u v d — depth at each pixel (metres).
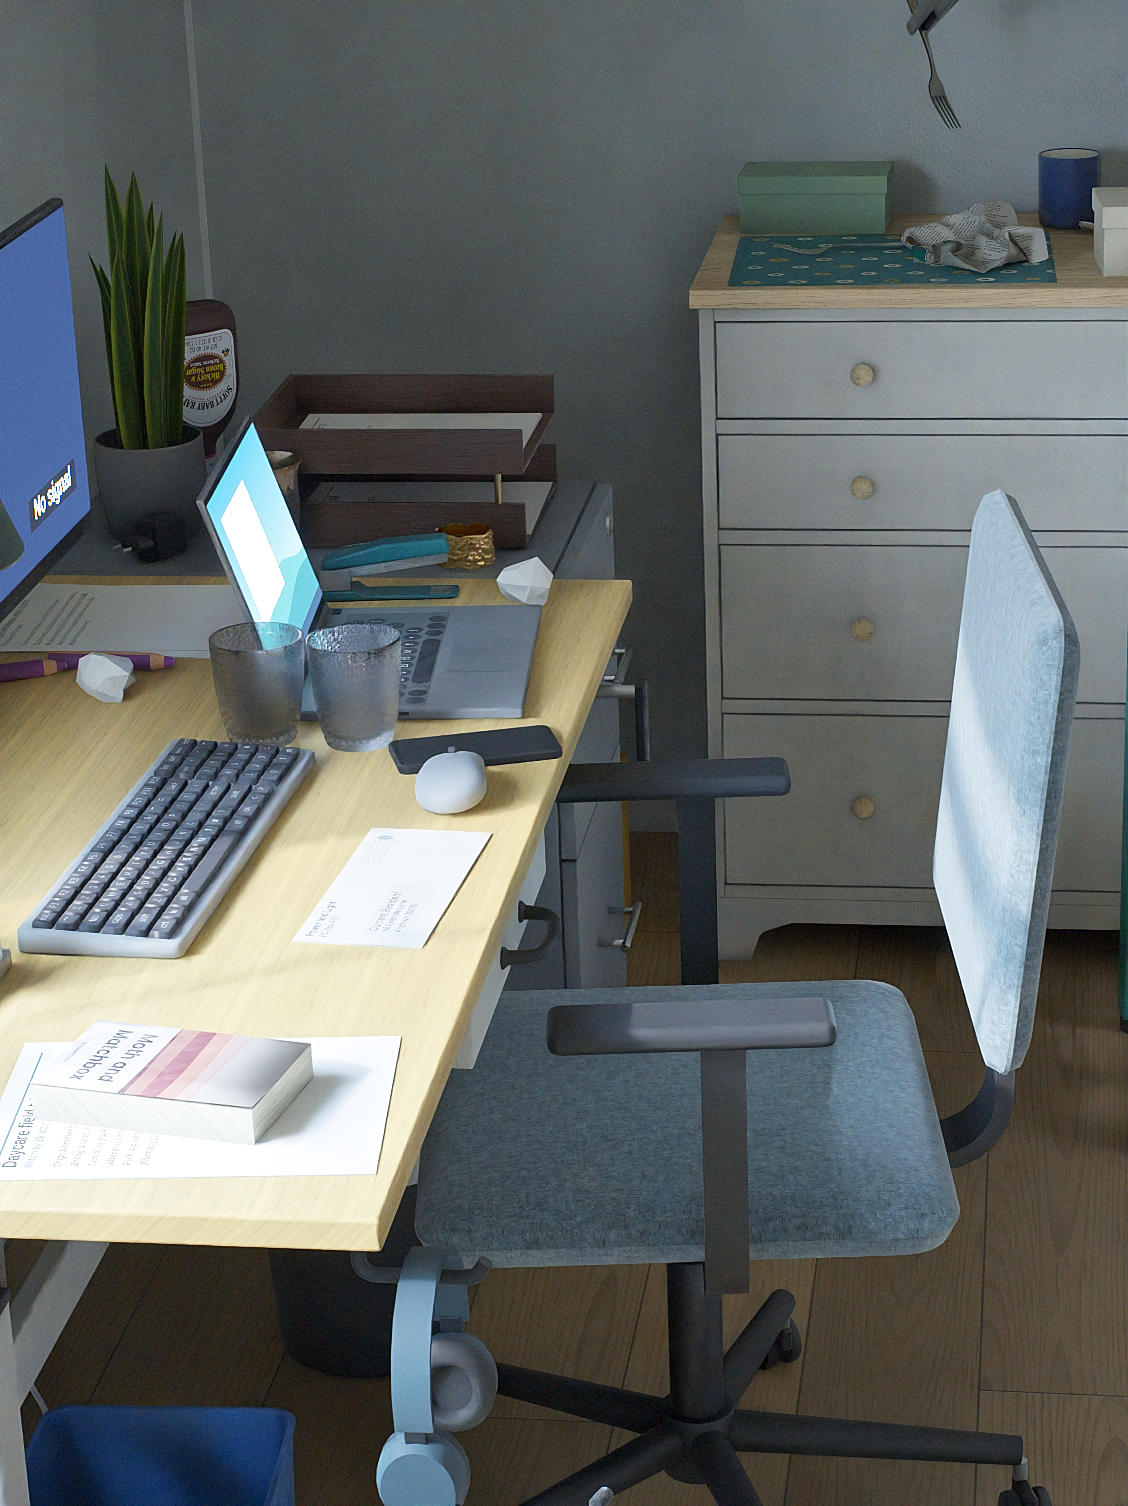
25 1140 2.284
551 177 4.477
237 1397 3.361
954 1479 3.176
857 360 4.035
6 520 2.140
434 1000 2.481
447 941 2.585
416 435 3.673
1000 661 2.712
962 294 3.975
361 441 3.684
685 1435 3.032
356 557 3.405
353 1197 2.192
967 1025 4.128
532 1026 3.048
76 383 3.124
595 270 4.513
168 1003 2.493
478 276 4.539
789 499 4.109
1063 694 2.591
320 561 3.693
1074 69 4.332
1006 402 4.028
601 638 3.277
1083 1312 3.461
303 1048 2.344
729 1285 2.704
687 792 3.106
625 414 4.579
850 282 4.027
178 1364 3.426
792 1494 3.161
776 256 4.184
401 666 3.179
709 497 4.122
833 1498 3.152
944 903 2.970
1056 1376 3.345
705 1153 2.652
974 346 4.009
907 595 4.131
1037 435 4.040
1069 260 4.102
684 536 4.629
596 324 4.540
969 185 4.404
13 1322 2.608
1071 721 2.613
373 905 2.653
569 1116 2.867
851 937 4.396
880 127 4.393
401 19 4.430
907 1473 3.188
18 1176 2.234
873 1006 3.078
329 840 2.794
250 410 4.652
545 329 4.552
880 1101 2.890
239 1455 2.769
